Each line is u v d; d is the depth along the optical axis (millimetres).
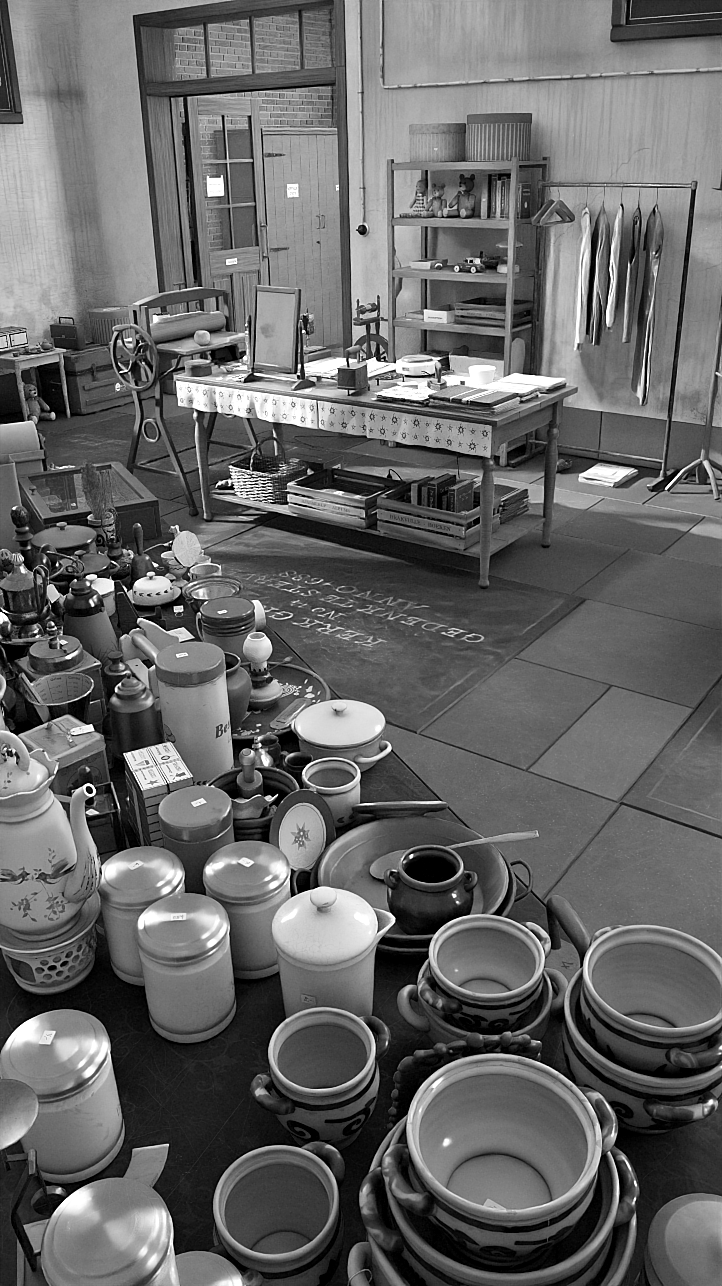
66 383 7453
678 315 5306
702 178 5202
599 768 3117
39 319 7627
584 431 6136
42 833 1207
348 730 1727
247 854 1306
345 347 6932
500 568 4607
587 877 2653
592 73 5322
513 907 1437
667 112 5179
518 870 2687
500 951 1231
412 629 4044
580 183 5345
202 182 7717
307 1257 878
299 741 1764
